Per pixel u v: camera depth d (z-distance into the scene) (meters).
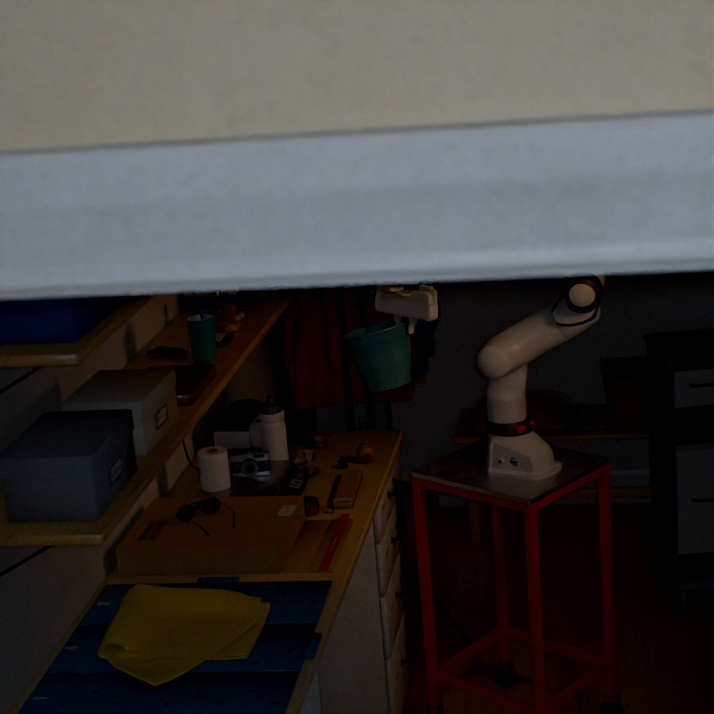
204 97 1.218
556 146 1.164
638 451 6.207
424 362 5.567
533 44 1.168
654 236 1.185
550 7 1.159
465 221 1.203
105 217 1.243
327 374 5.473
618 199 1.179
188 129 1.228
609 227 1.188
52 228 1.255
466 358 6.203
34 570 3.311
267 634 3.354
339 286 5.233
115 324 2.968
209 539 3.743
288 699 3.069
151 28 1.209
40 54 1.228
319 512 4.039
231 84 1.212
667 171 1.158
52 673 3.259
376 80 1.194
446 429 6.304
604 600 4.512
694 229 1.179
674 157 1.153
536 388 6.196
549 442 6.253
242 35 1.200
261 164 1.202
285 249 1.232
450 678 4.541
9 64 1.235
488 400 4.332
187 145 1.212
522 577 5.657
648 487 5.970
